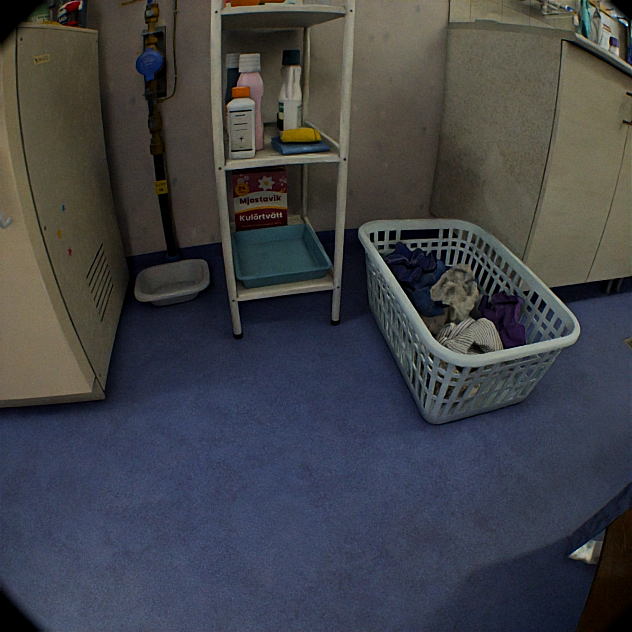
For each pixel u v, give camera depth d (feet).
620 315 3.905
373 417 2.800
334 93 3.670
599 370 3.156
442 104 3.972
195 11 2.706
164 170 3.533
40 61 1.417
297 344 3.397
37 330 2.022
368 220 4.762
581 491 2.168
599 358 3.292
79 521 1.907
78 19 1.929
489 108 3.190
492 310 3.300
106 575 1.651
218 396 2.902
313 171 4.196
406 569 1.877
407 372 3.147
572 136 2.492
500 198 3.413
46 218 1.894
